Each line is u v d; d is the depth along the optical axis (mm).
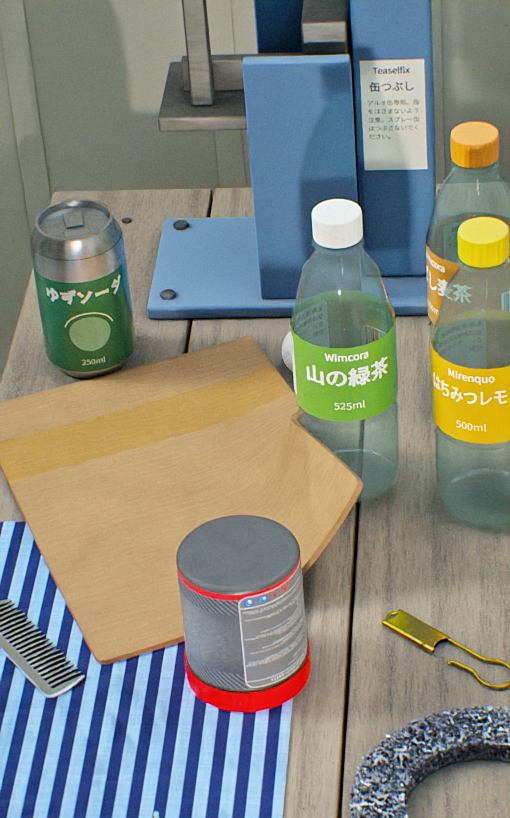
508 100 2062
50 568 1526
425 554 1521
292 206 1707
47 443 1641
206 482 1591
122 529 1554
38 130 2114
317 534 1481
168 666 1448
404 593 1491
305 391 1518
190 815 1344
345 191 1696
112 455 1624
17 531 1567
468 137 1527
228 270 1793
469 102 2066
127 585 1507
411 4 1634
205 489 1585
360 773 1344
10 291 2221
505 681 1419
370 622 1471
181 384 1688
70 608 1492
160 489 1589
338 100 1652
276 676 1400
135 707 1420
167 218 1885
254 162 1687
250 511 1552
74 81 2083
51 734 1406
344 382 1499
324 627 1470
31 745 1399
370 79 1671
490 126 1537
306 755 1379
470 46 2034
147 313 1765
